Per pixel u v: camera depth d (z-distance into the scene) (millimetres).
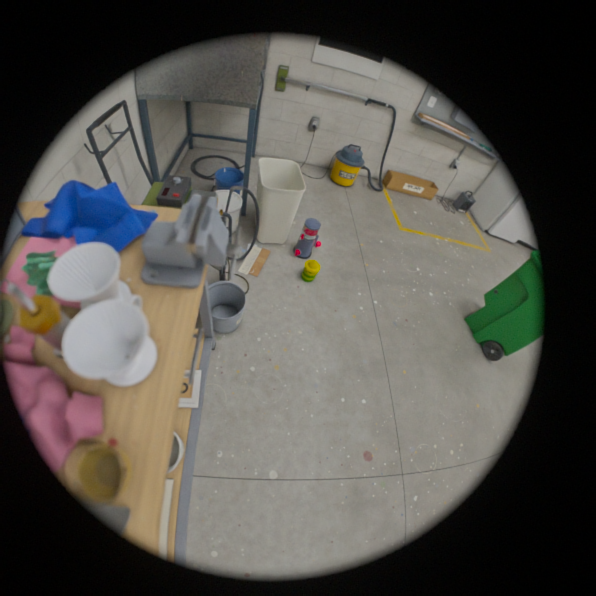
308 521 1007
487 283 2114
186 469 909
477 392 1487
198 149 2474
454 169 2469
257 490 1051
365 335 1583
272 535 957
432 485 1147
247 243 1844
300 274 1767
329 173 2609
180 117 2029
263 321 1517
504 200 2270
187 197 1249
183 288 511
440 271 2060
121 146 1209
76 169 896
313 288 1718
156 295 492
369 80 1861
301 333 1516
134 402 383
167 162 1946
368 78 1846
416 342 1619
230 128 2328
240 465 1096
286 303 1615
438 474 1182
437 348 1622
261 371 1351
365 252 2008
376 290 1806
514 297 1400
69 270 401
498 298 1516
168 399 395
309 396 1321
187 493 864
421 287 1908
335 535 984
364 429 1269
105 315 367
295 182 1685
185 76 1134
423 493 1121
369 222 2243
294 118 2228
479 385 1518
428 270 2035
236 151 2543
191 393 1055
